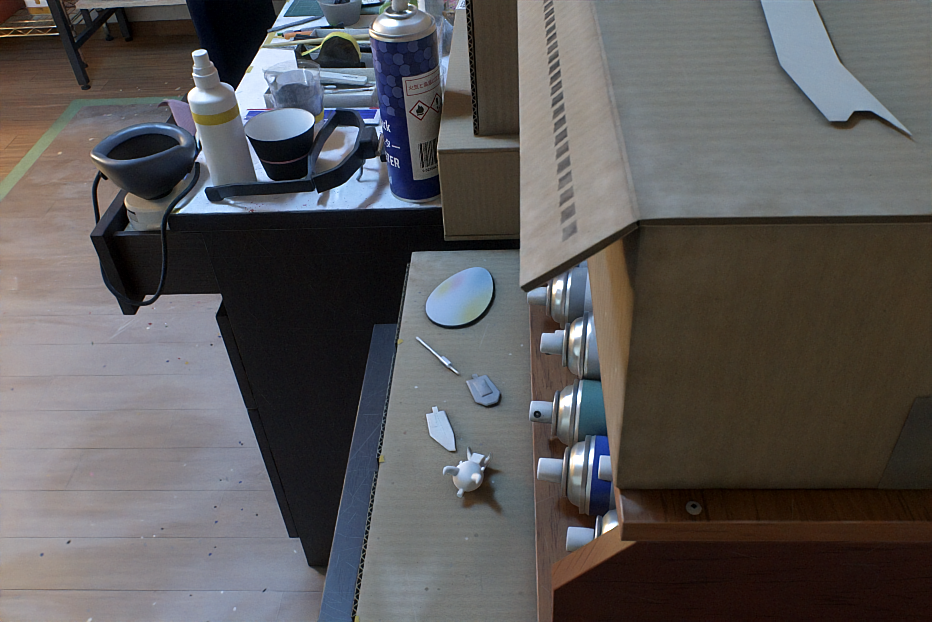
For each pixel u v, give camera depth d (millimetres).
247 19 1518
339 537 694
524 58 358
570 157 270
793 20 314
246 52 1494
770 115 262
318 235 927
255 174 941
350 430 1140
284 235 929
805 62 285
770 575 310
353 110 975
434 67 817
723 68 289
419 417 651
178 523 1446
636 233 232
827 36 301
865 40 302
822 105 261
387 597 532
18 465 1571
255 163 986
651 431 280
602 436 548
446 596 531
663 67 292
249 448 1570
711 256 232
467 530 568
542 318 715
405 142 852
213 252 949
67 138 2603
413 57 794
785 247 229
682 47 305
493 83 752
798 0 329
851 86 270
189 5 1340
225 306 1002
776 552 300
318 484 1221
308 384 1084
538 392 647
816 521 288
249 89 1148
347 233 923
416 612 523
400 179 885
